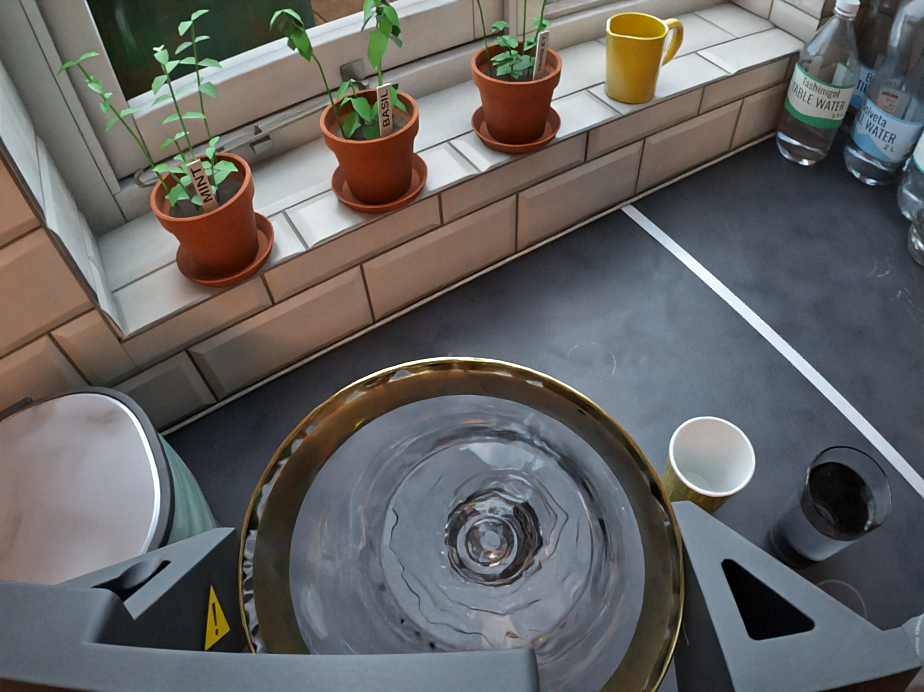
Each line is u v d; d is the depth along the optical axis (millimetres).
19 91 498
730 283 773
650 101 744
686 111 794
